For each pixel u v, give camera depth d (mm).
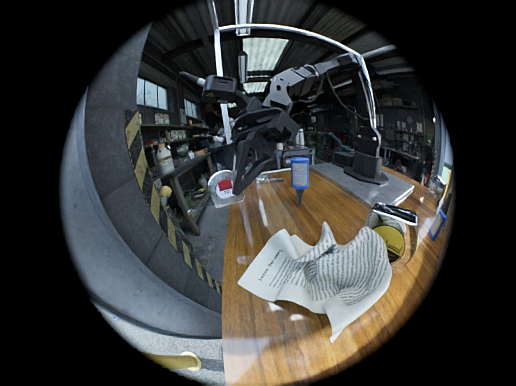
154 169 1064
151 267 193
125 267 117
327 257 99
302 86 172
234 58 1841
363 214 196
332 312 52
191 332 180
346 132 3971
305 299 77
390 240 72
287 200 303
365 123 263
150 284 169
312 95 4075
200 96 3160
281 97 149
